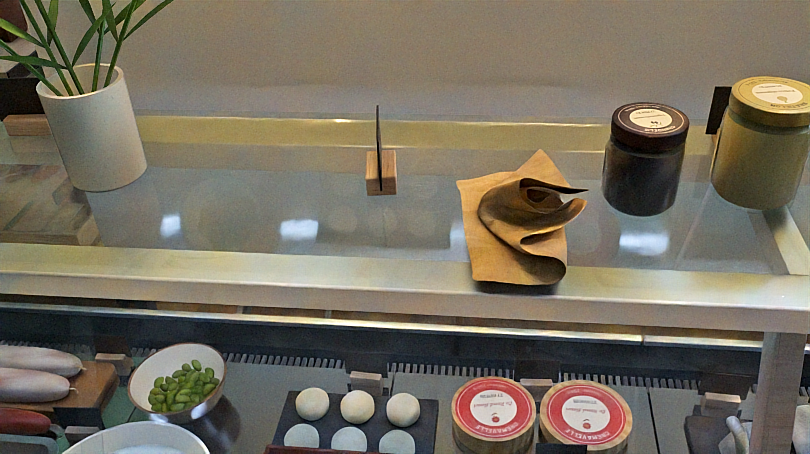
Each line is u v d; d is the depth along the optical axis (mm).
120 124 690
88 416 1138
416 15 1089
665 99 1113
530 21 1072
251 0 1109
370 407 1136
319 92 1182
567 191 626
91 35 614
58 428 1165
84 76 716
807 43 1039
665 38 1061
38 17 1171
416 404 1132
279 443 1121
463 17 1082
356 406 1130
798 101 599
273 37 1138
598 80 1110
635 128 604
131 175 718
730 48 1057
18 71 1917
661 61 1081
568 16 1061
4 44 629
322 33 1124
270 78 1179
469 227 640
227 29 1141
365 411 1129
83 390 1216
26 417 1158
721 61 1069
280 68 1167
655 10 1040
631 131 600
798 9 1015
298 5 1104
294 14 1113
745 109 602
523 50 1098
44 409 1187
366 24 1107
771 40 1043
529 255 606
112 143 690
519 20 1073
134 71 1204
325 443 1117
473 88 1144
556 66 1106
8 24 672
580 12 1055
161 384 1200
